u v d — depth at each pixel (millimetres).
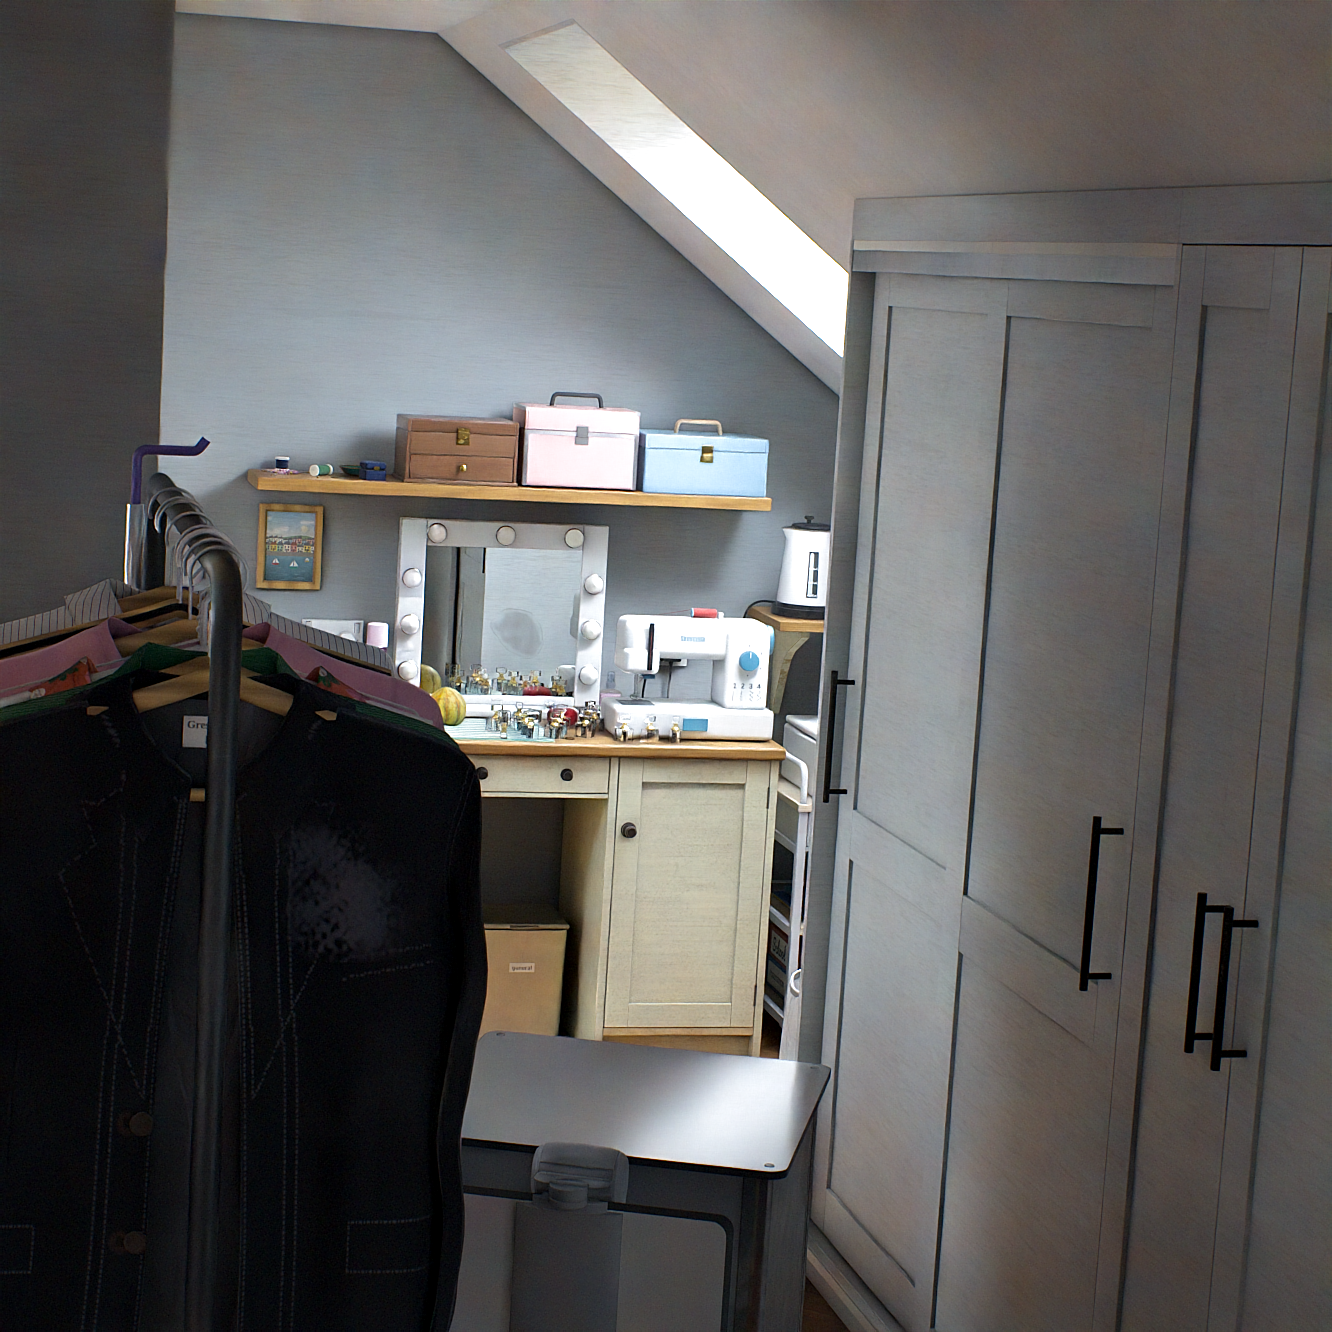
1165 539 3748
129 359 3612
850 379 5153
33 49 3533
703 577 7071
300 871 2414
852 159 4891
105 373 3608
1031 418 4289
